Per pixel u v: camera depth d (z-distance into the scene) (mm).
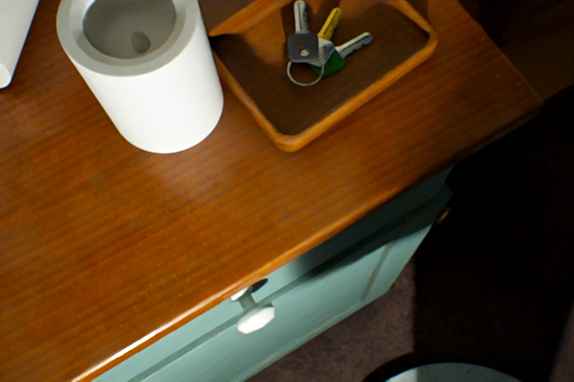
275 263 407
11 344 391
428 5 468
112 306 397
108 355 387
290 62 444
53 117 443
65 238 413
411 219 617
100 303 398
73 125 441
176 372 676
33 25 469
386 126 436
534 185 1285
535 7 619
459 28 461
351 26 458
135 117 382
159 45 376
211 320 537
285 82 444
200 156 431
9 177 428
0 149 435
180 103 378
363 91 423
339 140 433
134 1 379
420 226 687
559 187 1282
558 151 1309
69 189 424
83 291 401
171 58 340
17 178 428
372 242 609
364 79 443
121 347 389
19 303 399
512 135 1323
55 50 461
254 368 1032
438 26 462
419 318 1198
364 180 423
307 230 411
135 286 401
